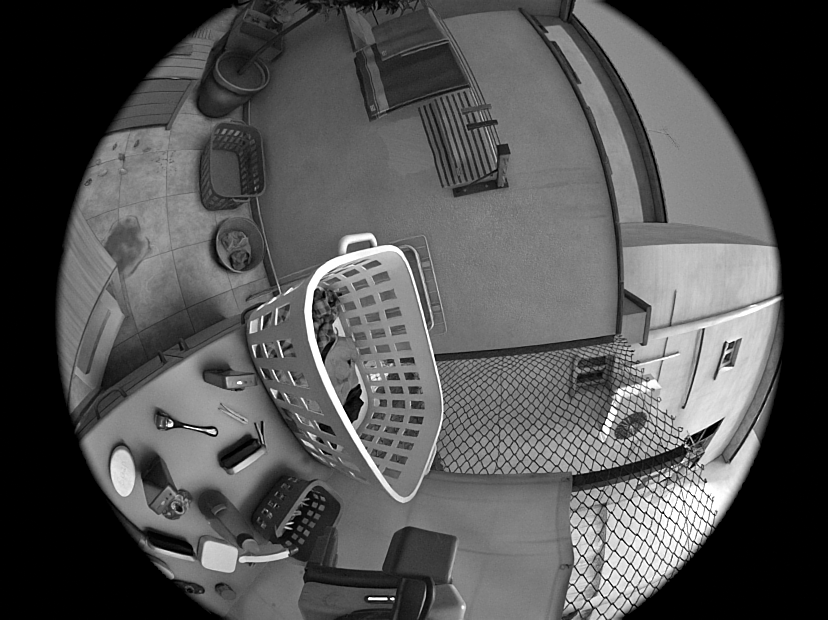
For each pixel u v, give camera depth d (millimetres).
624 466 386
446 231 947
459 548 334
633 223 4188
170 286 715
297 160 1010
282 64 736
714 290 1033
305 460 480
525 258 885
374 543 391
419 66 576
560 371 2013
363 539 401
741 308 789
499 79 599
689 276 1181
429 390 720
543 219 803
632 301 1063
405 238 966
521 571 244
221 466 273
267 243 1283
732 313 867
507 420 2416
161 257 650
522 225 841
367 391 775
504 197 821
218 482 251
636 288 1489
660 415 1714
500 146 404
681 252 1161
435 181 878
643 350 1623
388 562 54
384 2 345
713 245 905
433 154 765
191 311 840
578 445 2250
